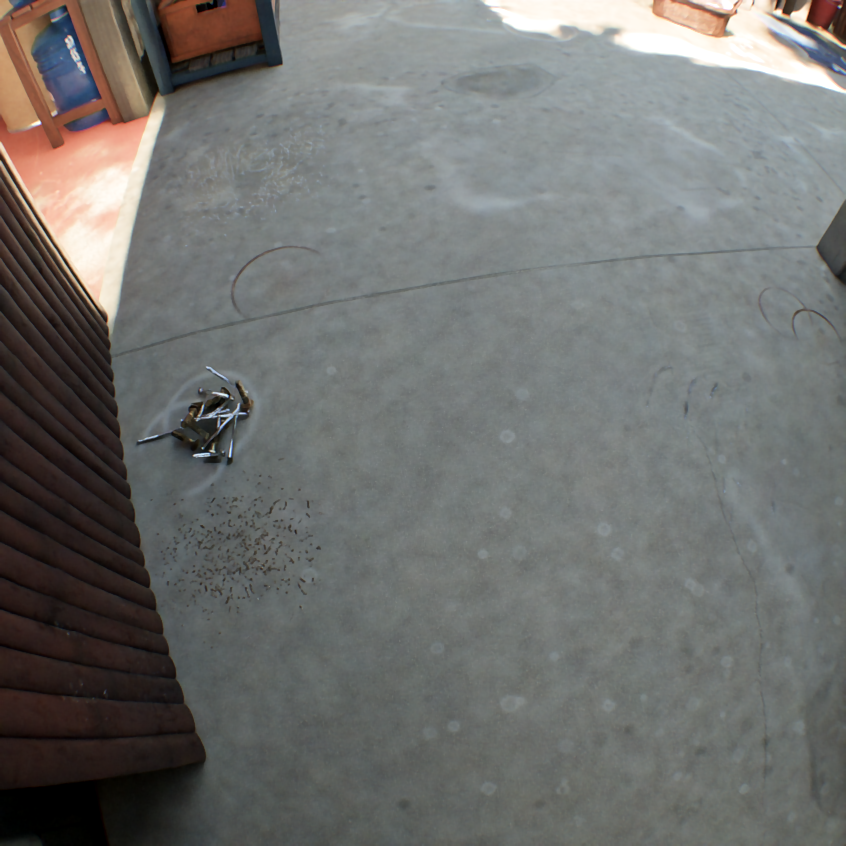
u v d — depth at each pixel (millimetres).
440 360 962
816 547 781
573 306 1014
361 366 959
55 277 781
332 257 1082
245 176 1229
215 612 768
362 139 1280
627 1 1907
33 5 931
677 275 1054
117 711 495
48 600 467
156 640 698
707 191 1194
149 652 661
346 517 837
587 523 823
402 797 644
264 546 816
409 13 1729
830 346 975
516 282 1041
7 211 610
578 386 934
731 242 1108
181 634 751
